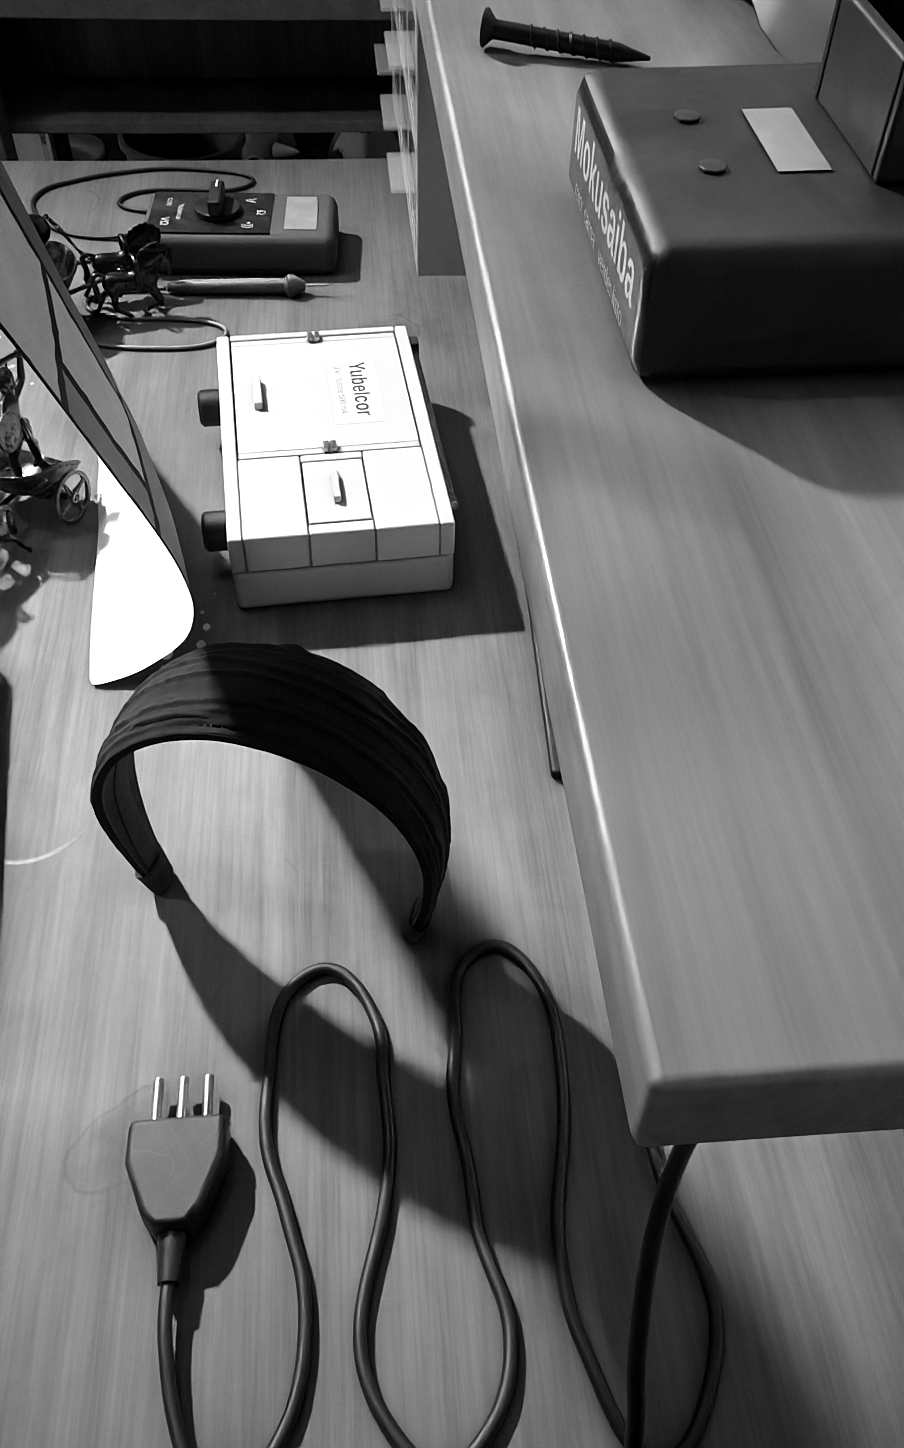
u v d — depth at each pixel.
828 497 0.215
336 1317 0.412
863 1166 0.451
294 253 0.876
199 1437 0.389
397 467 0.656
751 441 0.226
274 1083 0.468
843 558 0.204
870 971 0.150
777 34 0.331
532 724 0.597
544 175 0.301
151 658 0.604
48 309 0.479
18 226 0.476
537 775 0.574
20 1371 0.400
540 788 0.569
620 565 0.202
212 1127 0.438
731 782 0.170
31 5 1.237
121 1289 0.417
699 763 0.173
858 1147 0.456
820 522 0.210
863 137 0.239
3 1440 0.388
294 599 0.647
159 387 0.790
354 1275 0.421
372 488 0.643
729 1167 0.449
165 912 0.519
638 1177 0.446
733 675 0.185
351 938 0.512
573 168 0.283
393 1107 0.462
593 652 0.187
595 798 0.168
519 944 0.512
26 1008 0.487
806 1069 0.142
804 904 0.157
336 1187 0.441
